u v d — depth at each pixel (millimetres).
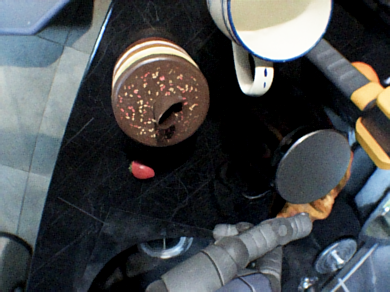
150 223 433
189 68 254
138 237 442
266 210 470
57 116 1219
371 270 575
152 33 304
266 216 477
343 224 542
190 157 390
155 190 405
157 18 298
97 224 414
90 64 306
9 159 1261
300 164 267
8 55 1046
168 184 404
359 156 459
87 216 403
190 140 378
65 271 450
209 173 409
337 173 285
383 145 248
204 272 151
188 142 379
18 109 1162
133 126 269
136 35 302
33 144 1254
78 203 389
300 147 257
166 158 383
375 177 474
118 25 293
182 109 272
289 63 353
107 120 342
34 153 1276
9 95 1124
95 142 352
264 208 466
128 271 776
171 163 389
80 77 1162
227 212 453
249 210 461
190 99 268
